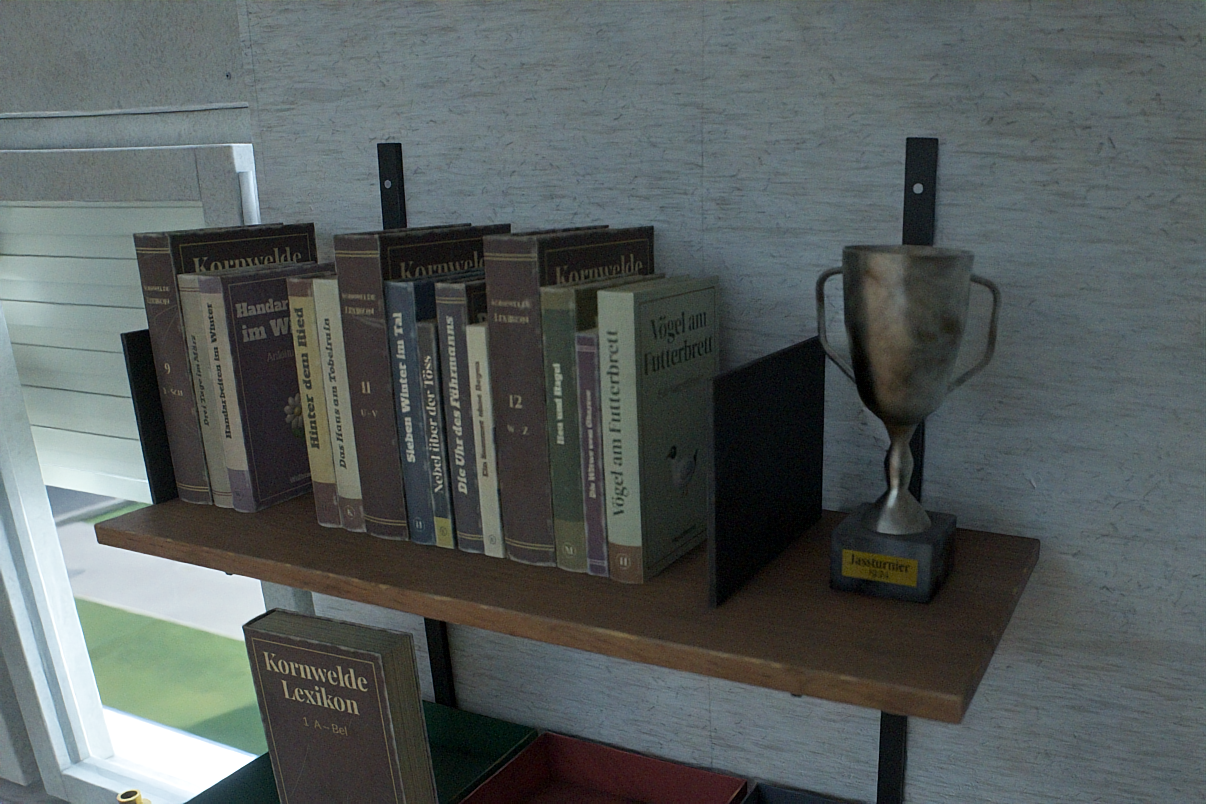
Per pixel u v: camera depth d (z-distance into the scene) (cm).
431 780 94.8
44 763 155.8
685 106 83.6
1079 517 84.2
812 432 83.2
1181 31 69.8
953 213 79.5
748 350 89.0
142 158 106.6
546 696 110.0
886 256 63.8
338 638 88.4
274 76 96.2
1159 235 75.0
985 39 74.3
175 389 84.0
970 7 73.9
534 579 73.7
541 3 84.7
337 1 91.1
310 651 87.6
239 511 85.9
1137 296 77.0
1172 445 79.8
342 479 80.6
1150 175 73.8
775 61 80.0
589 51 84.7
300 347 77.7
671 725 105.4
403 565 75.3
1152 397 79.1
